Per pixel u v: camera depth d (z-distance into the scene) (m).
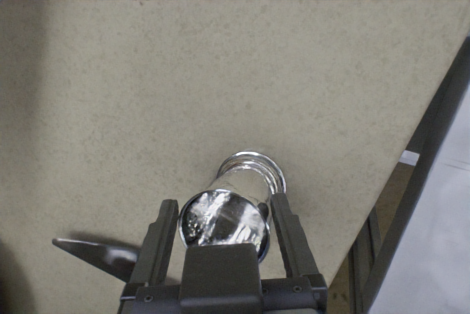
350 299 0.477
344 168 0.323
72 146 0.391
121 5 0.329
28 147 0.407
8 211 0.446
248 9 0.302
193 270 0.151
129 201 0.395
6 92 0.391
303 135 0.324
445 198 0.329
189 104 0.342
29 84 0.380
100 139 0.379
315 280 0.186
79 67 0.359
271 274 0.377
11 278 0.483
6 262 0.475
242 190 0.269
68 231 0.431
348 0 0.282
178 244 0.396
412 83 0.288
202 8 0.312
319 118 0.315
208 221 0.316
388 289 0.371
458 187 0.323
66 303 0.470
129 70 0.347
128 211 0.399
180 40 0.325
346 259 1.352
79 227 0.424
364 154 0.315
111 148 0.379
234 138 0.341
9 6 0.358
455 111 0.306
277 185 0.335
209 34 0.317
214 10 0.310
